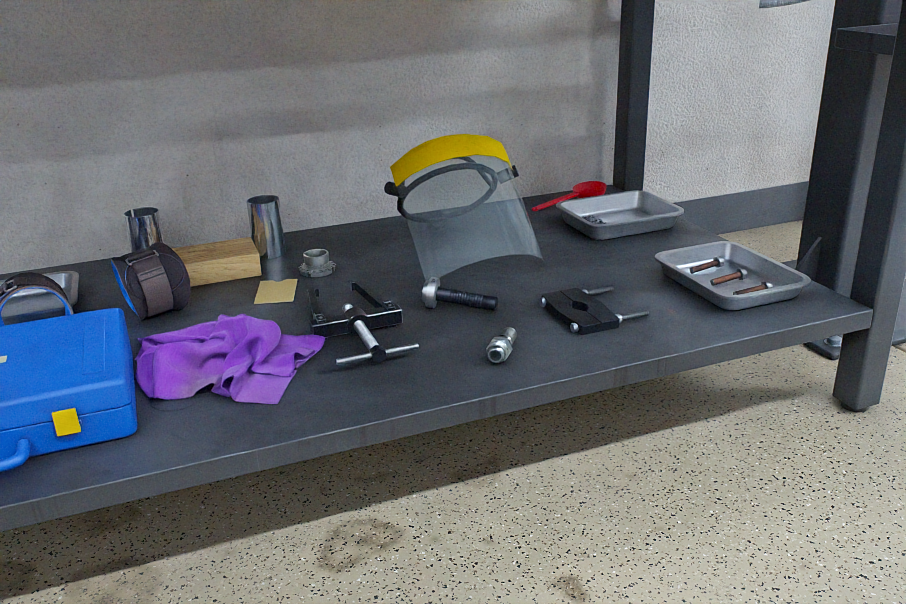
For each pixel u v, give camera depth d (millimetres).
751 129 1940
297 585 975
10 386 911
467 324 1189
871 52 1290
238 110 1513
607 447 1212
